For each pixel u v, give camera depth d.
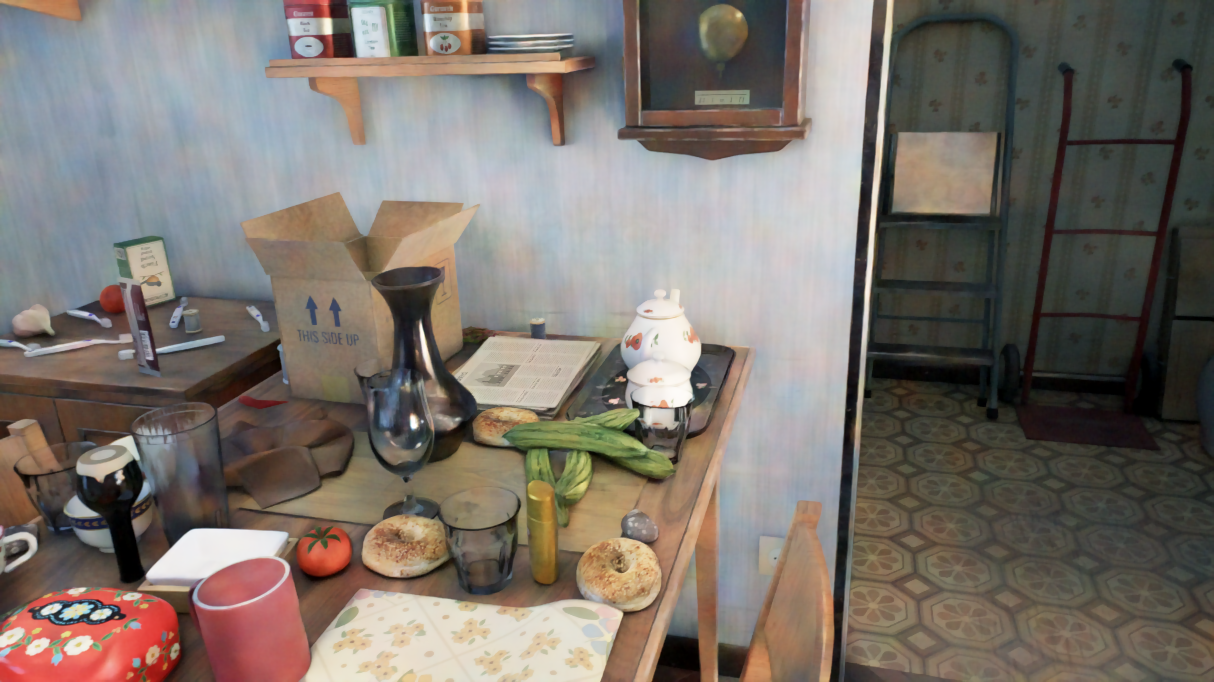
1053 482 2.551
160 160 1.814
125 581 0.951
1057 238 2.996
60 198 1.919
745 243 1.536
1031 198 2.975
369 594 0.911
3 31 1.812
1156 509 2.401
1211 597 2.046
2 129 1.898
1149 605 2.024
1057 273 3.033
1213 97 2.742
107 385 1.424
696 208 1.539
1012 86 2.812
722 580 1.786
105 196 1.884
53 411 1.487
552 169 1.587
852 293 1.578
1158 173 2.850
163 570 0.898
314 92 1.666
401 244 1.269
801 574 0.820
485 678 0.785
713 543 1.620
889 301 3.222
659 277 1.601
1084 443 2.764
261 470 1.125
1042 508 2.421
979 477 2.590
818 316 1.544
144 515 1.010
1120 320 3.030
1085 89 2.826
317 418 1.275
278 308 1.367
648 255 1.592
